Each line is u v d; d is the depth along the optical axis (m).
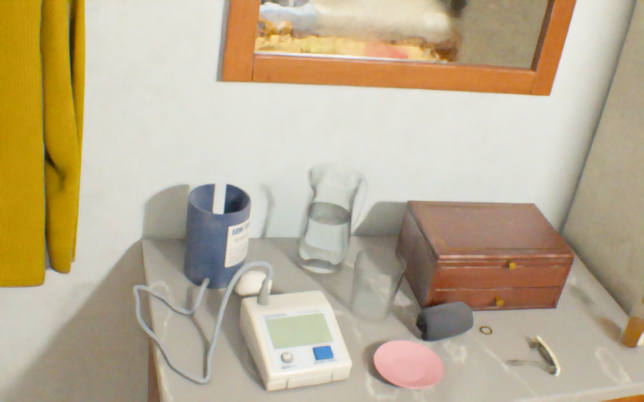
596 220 1.472
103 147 1.241
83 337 1.430
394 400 1.086
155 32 1.165
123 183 1.285
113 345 1.458
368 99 1.323
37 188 1.152
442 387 1.124
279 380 1.053
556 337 1.265
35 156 1.123
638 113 1.345
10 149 1.106
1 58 1.038
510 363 1.192
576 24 1.350
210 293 1.232
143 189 1.301
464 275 1.248
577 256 1.501
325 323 1.122
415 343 1.176
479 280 1.260
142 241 1.327
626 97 1.377
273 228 1.412
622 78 1.386
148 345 1.480
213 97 1.248
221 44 1.204
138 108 1.223
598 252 1.465
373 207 1.445
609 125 1.428
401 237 1.378
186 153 1.287
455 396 1.111
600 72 1.418
